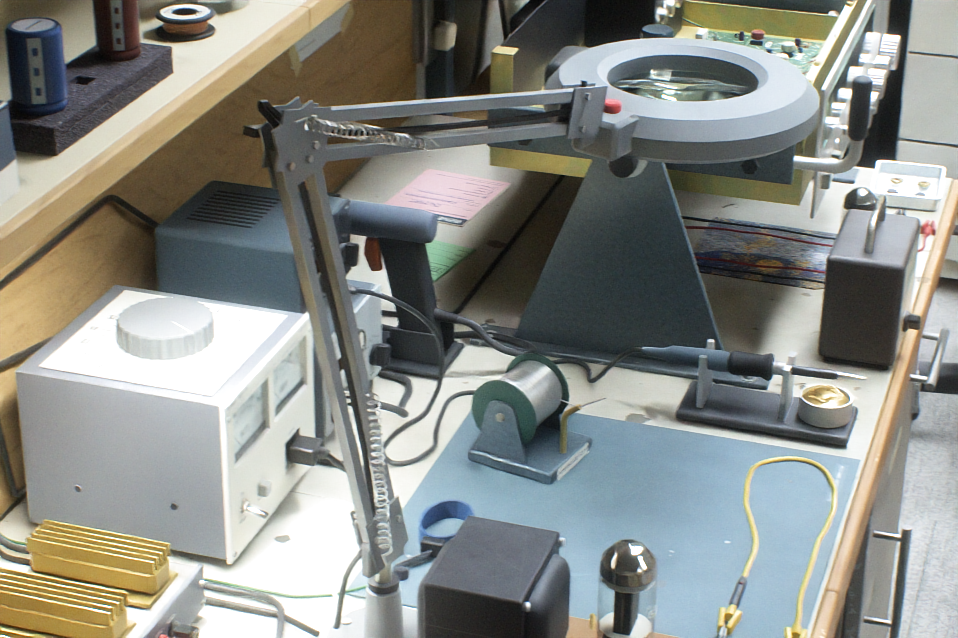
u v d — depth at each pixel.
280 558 1.687
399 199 2.369
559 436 1.846
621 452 1.845
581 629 1.498
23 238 1.207
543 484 1.793
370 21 2.425
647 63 1.785
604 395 1.948
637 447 1.853
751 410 1.899
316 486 1.791
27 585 1.496
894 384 1.974
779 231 2.299
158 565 1.534
